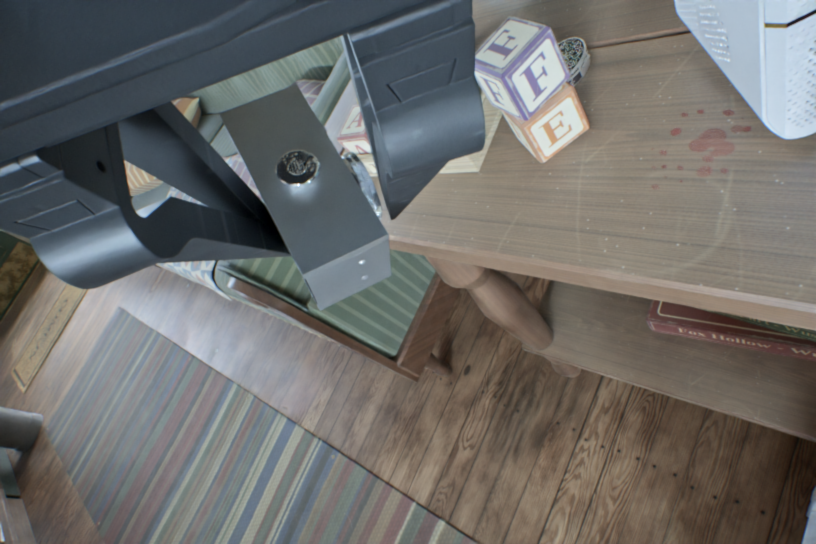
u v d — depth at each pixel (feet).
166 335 7.331
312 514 4.243
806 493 2.484
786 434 2.631
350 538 3.915
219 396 5.821
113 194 0.291
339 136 1.463
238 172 3.628
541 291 3.898
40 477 7.727
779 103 0.759
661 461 2.914
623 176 1.016
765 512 2.544
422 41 0.242
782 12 0.633
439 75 0.269
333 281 0.453
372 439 4.237
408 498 3.770
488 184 1.235
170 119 0.384
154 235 0.315
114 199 0.290
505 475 3.423
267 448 4.940
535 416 3.482
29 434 8.403
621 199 0.995
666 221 0.919
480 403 3.781
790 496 2.515
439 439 3.853
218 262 4.213
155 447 6.148
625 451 3.049
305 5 0.208
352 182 0.448
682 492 2.788
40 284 12.690
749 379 2.283
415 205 1.366
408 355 3.324
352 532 3.929
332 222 0.432
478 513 3.418
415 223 1.332
